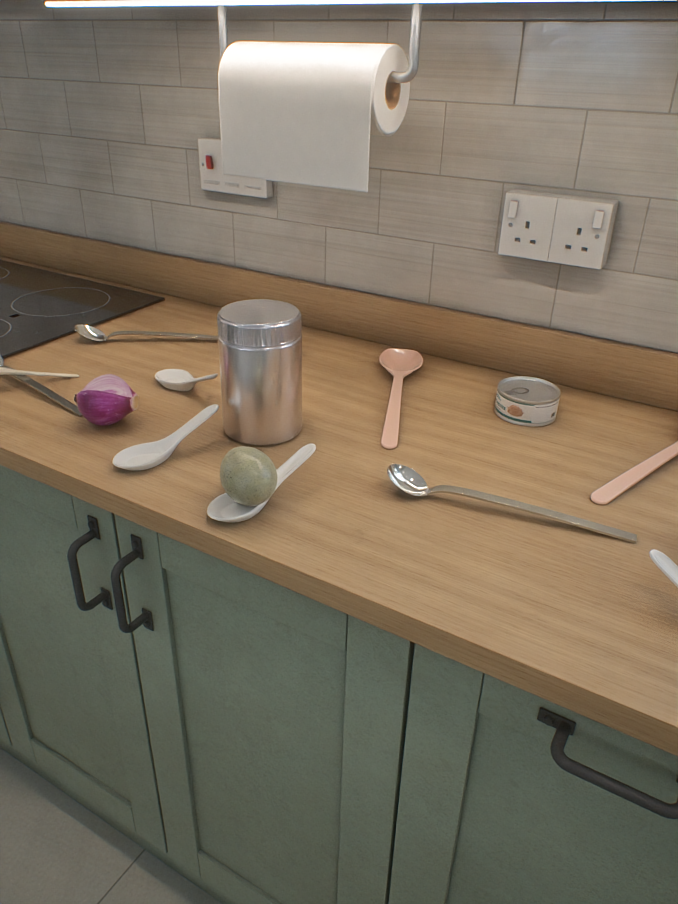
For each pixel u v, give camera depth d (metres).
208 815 1.070
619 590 0.673
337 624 0.724
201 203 1.321
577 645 0.609
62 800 1.442
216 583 0.804
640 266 0.973
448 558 0.710
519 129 0.982
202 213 1.329
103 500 0.818
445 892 0.820
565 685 0.577
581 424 0.974
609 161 0.940
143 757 1.088
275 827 0.978
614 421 0.984
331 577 0.681
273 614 0.772
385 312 1.196
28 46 1.383
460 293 1.126
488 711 0.663
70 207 1.506
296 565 0.696
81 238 1.516
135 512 0.794
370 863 0.877
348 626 0.716
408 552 0.718
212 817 1.066
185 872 1.299
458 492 0.787
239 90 0.904
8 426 0.936
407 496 0.808
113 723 1.110
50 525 0.959
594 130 0.934
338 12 1.045
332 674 0.773
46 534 0.974
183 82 1.233
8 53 1.417
